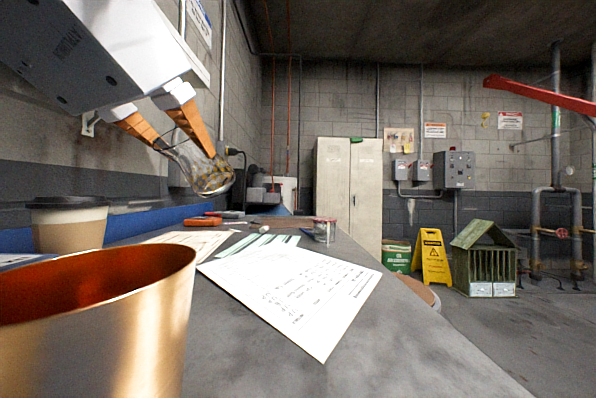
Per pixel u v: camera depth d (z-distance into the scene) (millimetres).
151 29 128
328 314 211
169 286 76
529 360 1085
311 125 2403
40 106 347
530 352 1140
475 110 2449
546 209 2445
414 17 1798
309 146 2398
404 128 2406
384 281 295
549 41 2048
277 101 2399
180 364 89
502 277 1742
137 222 545
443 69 2450
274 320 199
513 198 2439
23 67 132
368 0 1646
